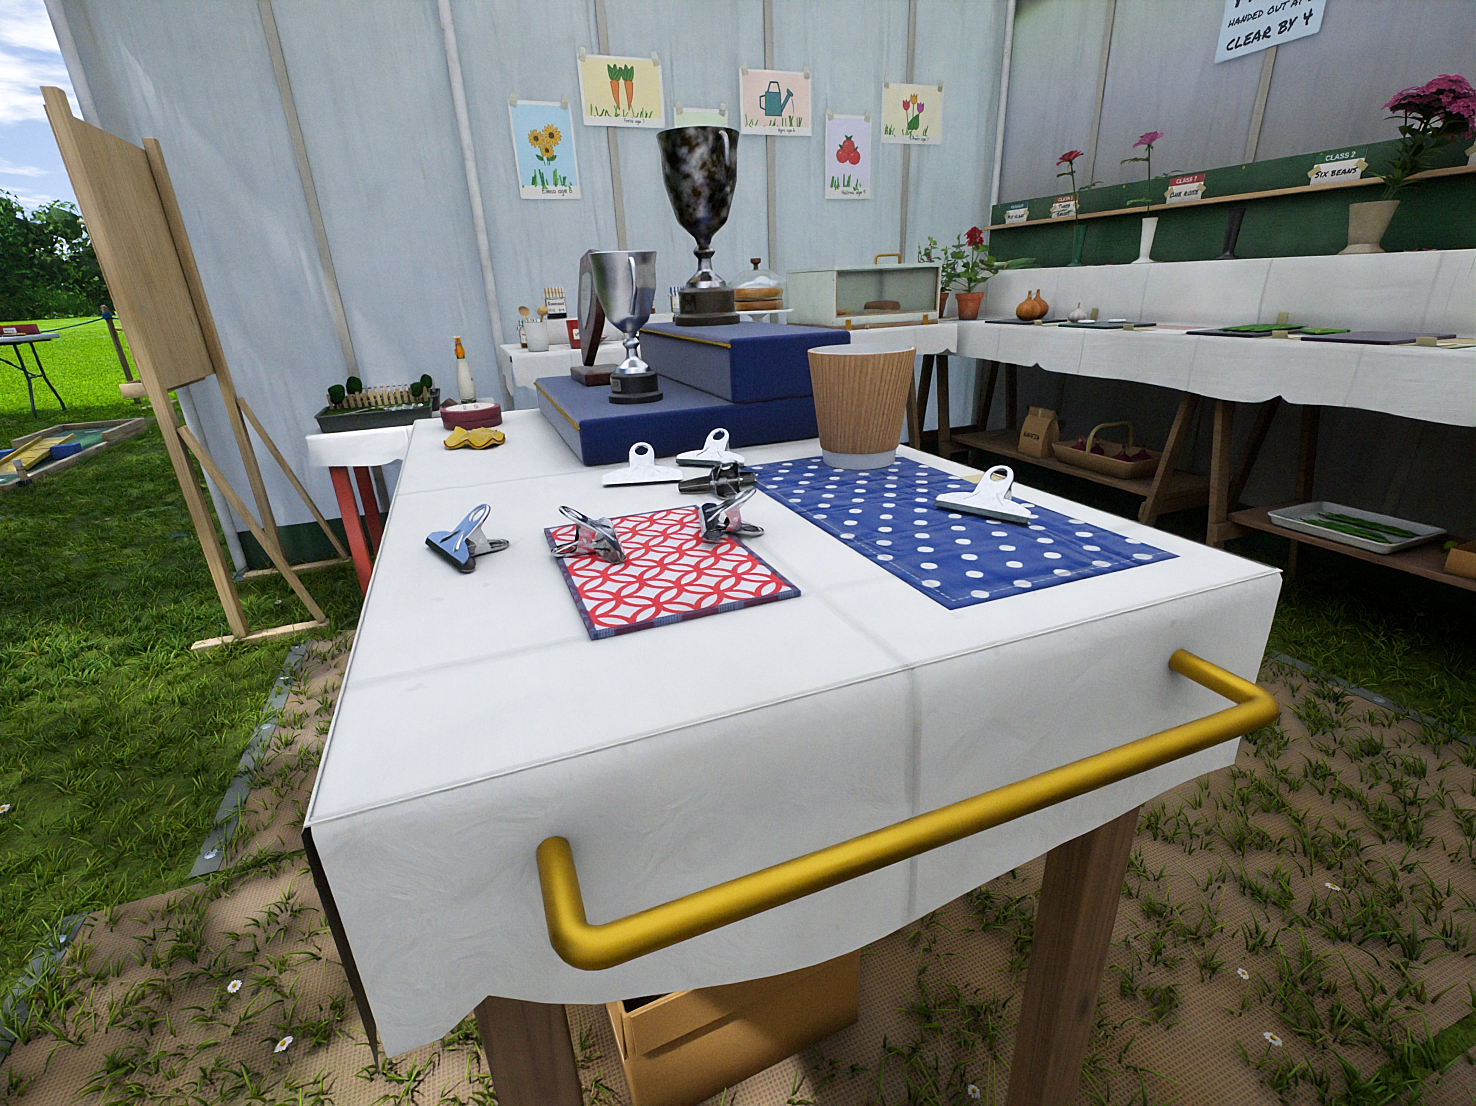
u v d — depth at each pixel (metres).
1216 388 1.769
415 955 0.278
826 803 0.331
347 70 2.150
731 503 0.503
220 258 2.186
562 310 2.399
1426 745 1.383
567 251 2.543
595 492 0.639
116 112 1.994
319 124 2.167
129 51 1.959
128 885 1.178
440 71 2.233
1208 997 0.925
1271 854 1.145
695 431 0.758
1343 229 1.854
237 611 1.938
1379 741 1.400
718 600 0.401
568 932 0.241
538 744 0.287
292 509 2.496
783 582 0.422
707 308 0.967
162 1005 0.972
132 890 1.168
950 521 0.524
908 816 0.353
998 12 2.837
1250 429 2.258
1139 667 0.395
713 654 0.351
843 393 0.642
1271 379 1.648
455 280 2.446
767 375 0.767
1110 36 2.473
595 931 0.241
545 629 0.384
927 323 2.605
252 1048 0.910
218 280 2.201
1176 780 0.450
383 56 2.167
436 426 0.991
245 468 2.306
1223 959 0.975
